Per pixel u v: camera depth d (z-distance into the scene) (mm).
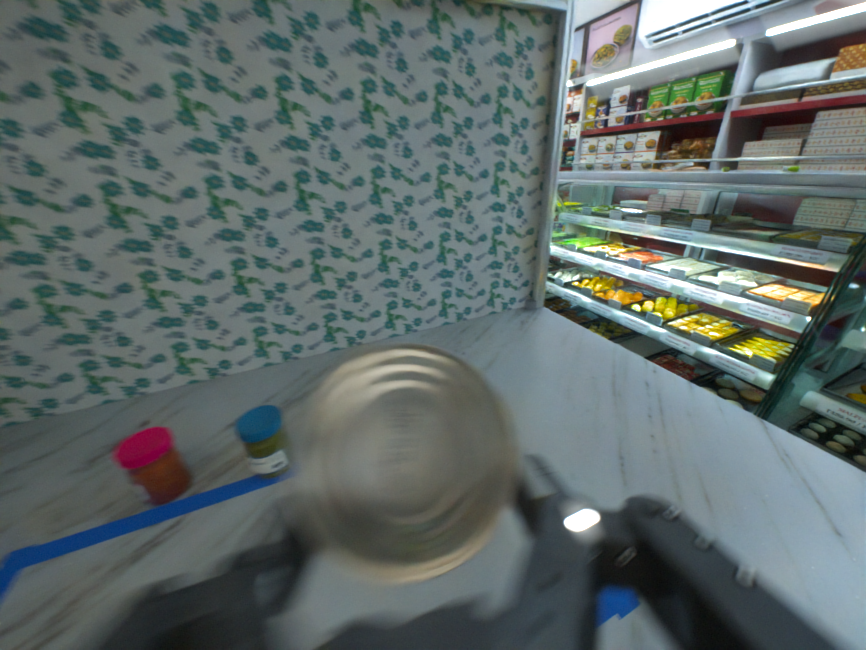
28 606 370
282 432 518
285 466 528
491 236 944
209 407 694
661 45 2611
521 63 784
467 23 705
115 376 703
